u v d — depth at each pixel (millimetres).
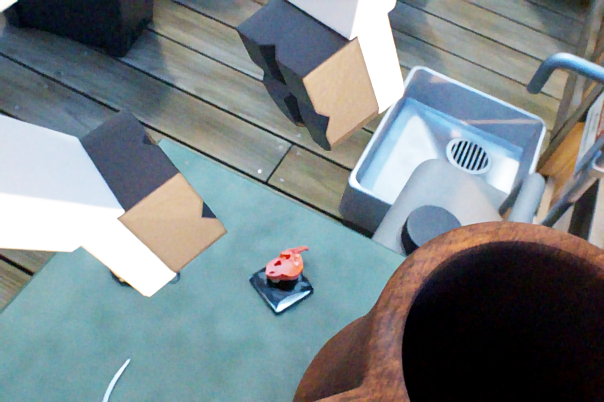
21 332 326
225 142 1394
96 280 351
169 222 74
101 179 72
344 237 399
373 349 173
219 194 403
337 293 372
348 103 80
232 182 411
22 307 335
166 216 73
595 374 224
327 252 389
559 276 207
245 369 334
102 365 323
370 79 80
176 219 74
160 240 75
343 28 74
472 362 293
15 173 62
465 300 241
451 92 1327
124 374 322
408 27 1781
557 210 983
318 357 260
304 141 1436
